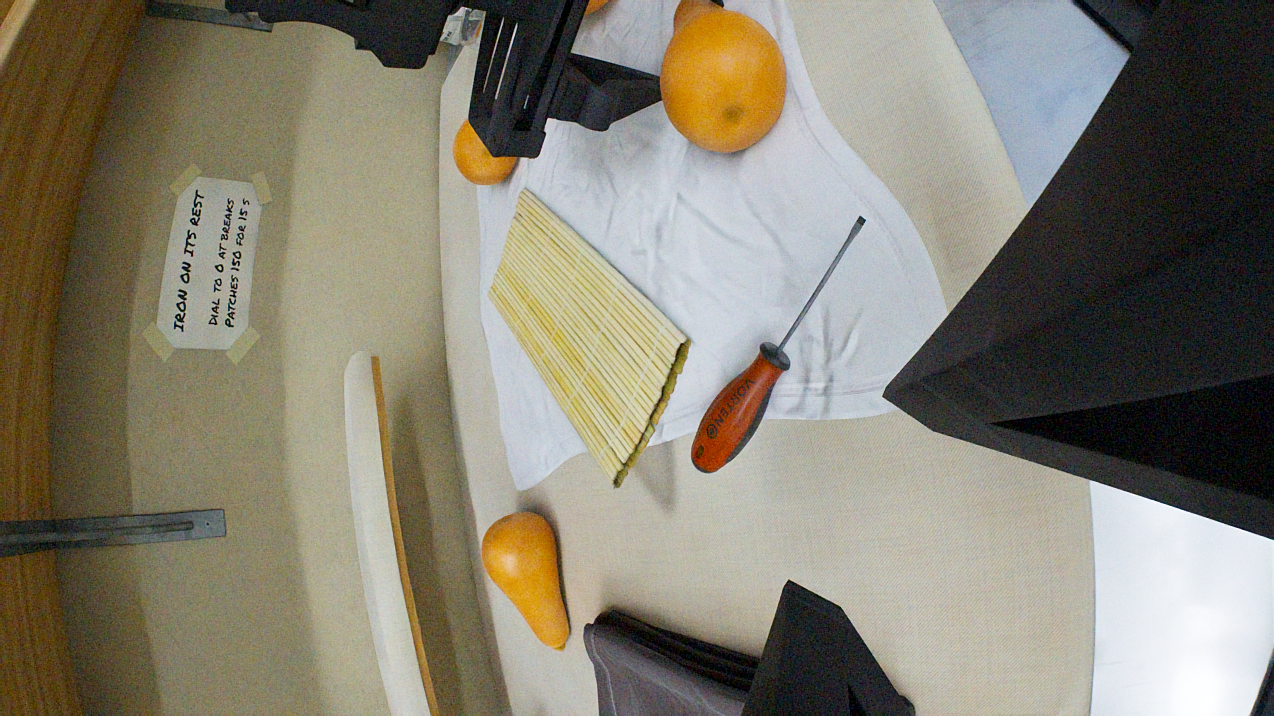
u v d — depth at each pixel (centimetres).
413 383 56.6
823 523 21.2
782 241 22.7
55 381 23.9
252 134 44.7
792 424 22.6
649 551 30.3
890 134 18.1
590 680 35.9
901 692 17.5
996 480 15.2
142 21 31.4
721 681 22.8
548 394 39.1
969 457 16.1
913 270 17.7
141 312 32.8
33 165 16.7
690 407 27.4
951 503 16.6
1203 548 14.4
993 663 14.5
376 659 44.6
